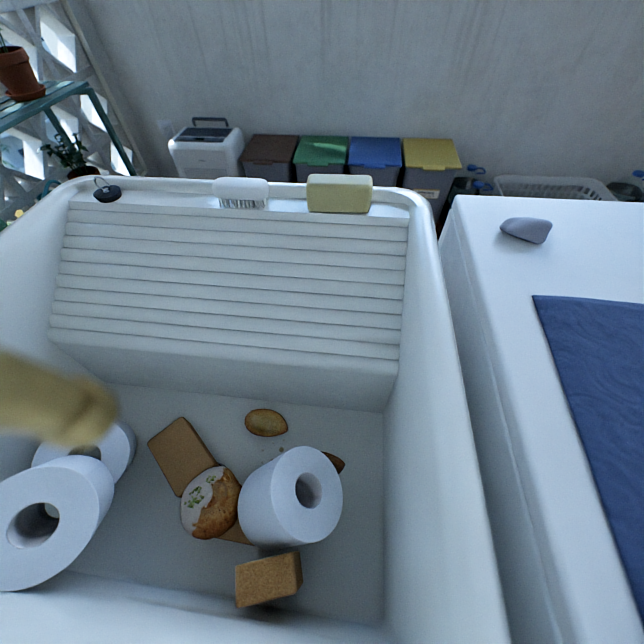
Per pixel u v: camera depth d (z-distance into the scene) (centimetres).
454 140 161.0
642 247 41.3
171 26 138.5
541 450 25.8
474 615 17.6
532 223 41.3
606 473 24.1
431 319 31.0
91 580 37.8
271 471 36.7
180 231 47.0
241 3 129.6
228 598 39.4
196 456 47.1
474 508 20.8
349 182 41.6
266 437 52.3
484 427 33.7
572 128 150.2
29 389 7.5
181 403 56.5
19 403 7.4
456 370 27.6
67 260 48.8
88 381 10.6
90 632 21.7
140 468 49.7
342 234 44.9
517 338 32.8
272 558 33.4
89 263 48.0
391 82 144.7
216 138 146.1
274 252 45.4
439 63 137.1
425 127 157.9
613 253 40.7
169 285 46.4
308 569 41.3
